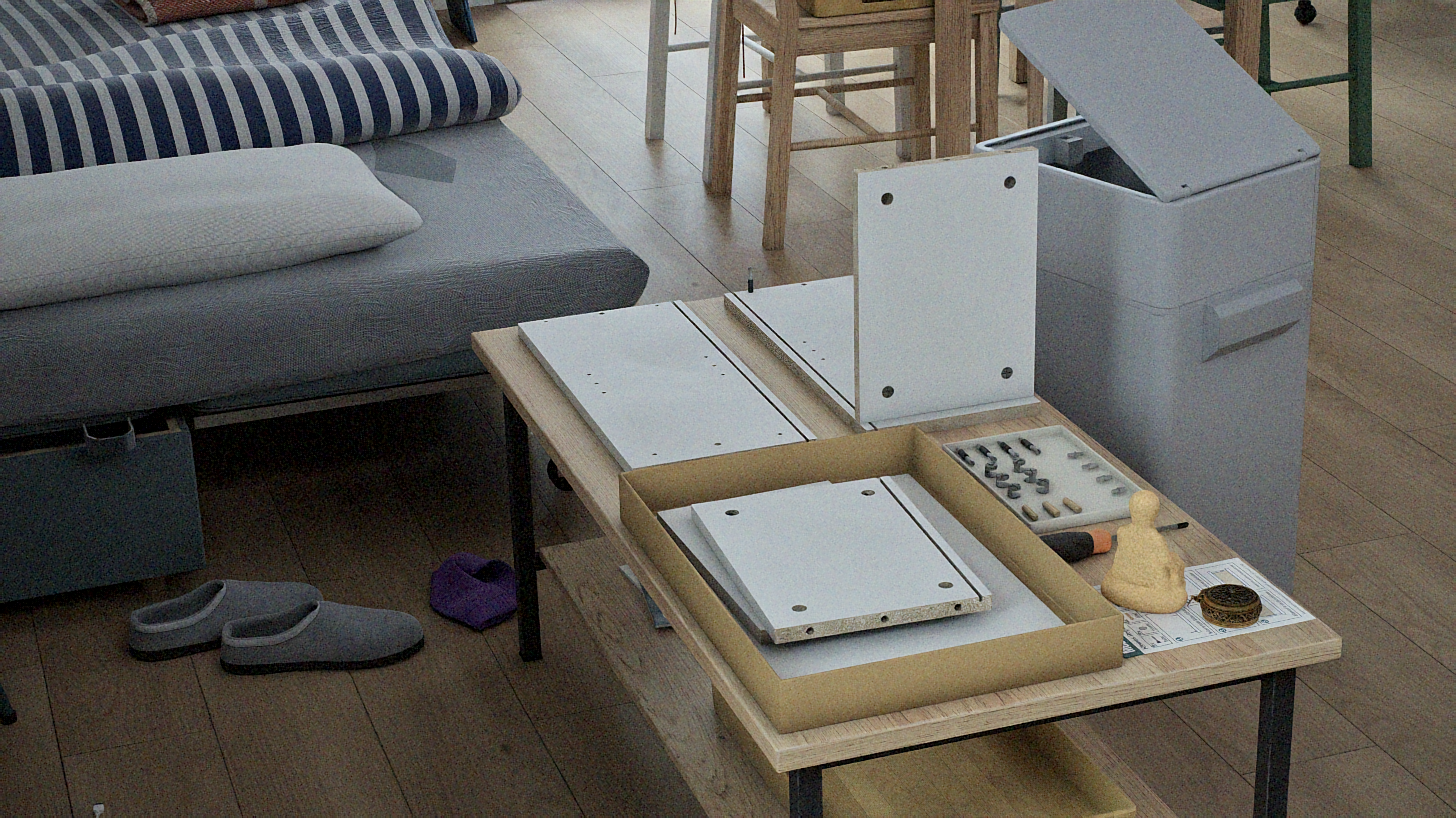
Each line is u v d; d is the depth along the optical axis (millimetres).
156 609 3467
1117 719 3214
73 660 3438
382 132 4078
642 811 3039
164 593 3621
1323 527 3723
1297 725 3188
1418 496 3815
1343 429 4059
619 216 5179
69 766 3173
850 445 2778
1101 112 3156
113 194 3493
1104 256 3188
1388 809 2999
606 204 5256
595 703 3289
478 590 3542
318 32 4437
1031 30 3232
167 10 4728
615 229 5101
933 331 2894
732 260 4906
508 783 3107
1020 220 2881
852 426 2930
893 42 4880
